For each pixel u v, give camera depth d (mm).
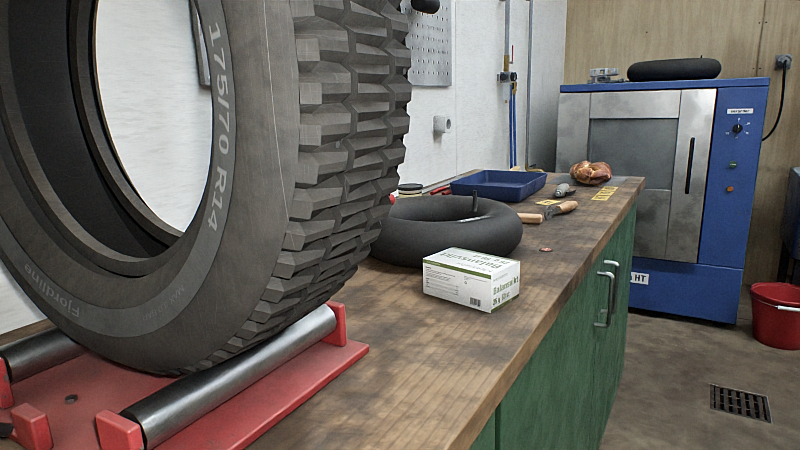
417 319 760
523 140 2860
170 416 447
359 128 381
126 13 876
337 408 548
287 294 409
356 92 371
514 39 2571
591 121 3352
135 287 493
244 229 373
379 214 464
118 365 630
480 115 2284
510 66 2559
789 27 2834
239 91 342
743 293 3081
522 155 2871
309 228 381
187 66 988
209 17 343
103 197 744
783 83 2789
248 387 572
